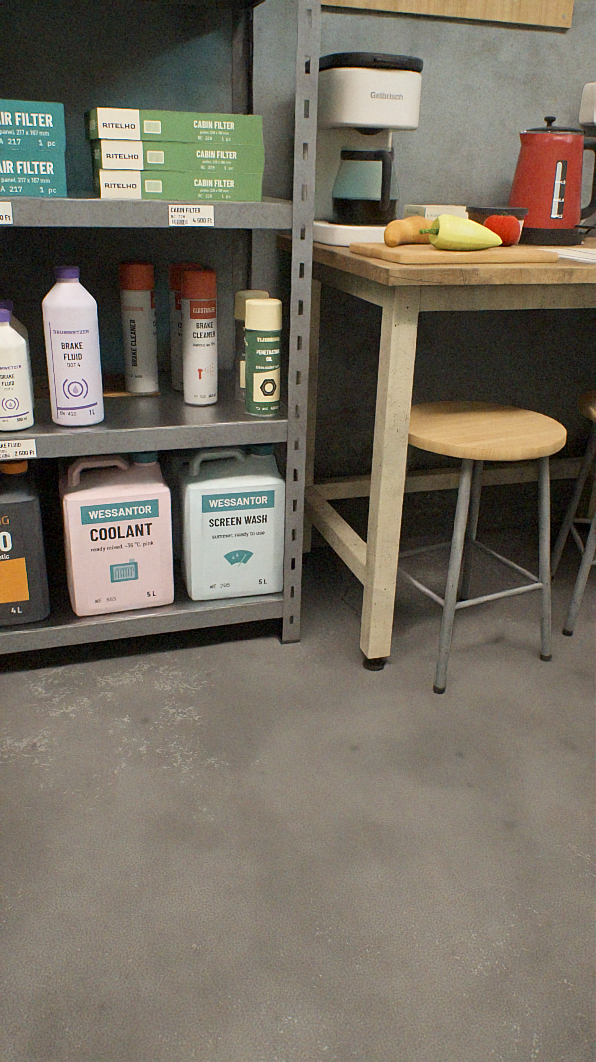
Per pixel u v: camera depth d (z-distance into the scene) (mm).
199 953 1010
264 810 1237
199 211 1302
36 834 1179
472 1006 957
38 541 1468
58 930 1034
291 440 1500
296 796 1266
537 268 1319
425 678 1571
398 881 1121
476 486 1693
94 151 1390
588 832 1216
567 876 1138
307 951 1017
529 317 2029
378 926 1054
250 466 1567
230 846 1169
